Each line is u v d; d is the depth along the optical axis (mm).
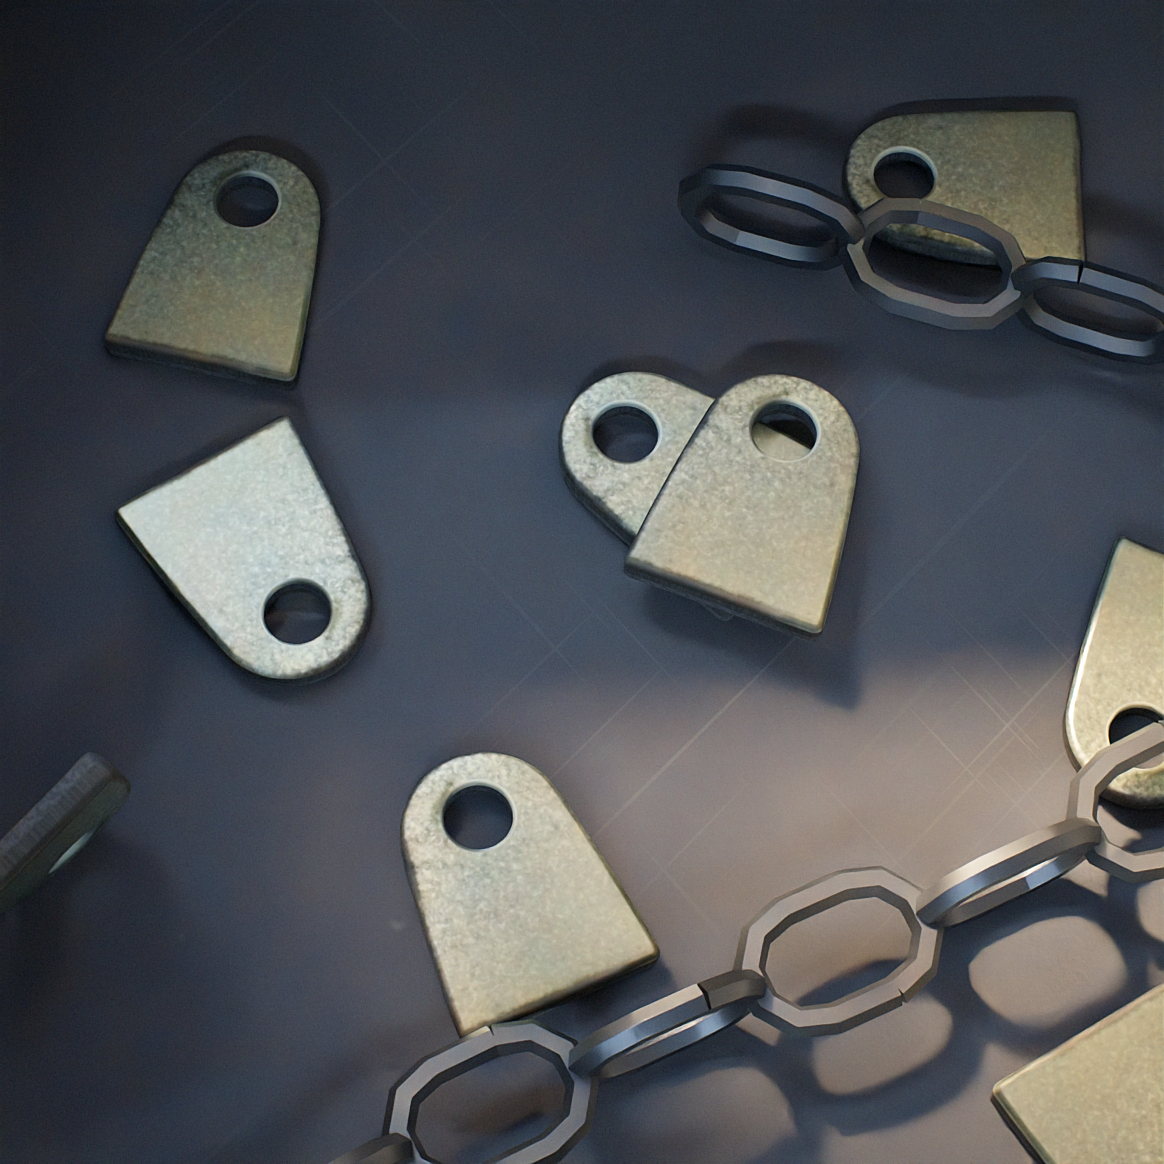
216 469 542
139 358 557
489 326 564
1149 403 563
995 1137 501
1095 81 594
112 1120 497
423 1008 507
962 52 595
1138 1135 495
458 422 555
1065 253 568
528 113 585
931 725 533
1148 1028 504
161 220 564
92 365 557
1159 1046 502
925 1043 508
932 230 569
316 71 587
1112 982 514
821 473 539
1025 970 514
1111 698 530
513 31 593
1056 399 562
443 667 534
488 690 533
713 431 542
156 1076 500
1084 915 519
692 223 566
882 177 582
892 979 496
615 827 523
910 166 583
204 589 532
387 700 531
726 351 564
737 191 551
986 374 564
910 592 544
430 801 517
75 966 508
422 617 538
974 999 512
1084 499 553
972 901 513
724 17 596
